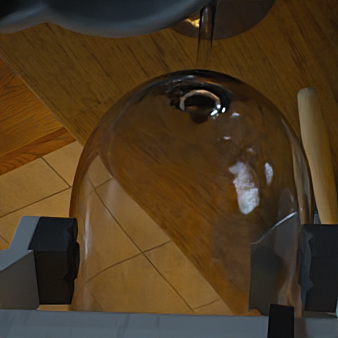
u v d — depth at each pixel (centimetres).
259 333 13.1
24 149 169.8
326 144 38.4
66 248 16.9
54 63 39.0
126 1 26.1
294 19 35.7
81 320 13.4
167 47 37.6
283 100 39.4
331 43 36.5
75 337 12.9
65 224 17.8
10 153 171.4
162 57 38.1
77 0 26.0
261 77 38.4
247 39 36.8
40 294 17.6
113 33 25.6
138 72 38.9
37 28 37.5
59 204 183.0
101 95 40.3
